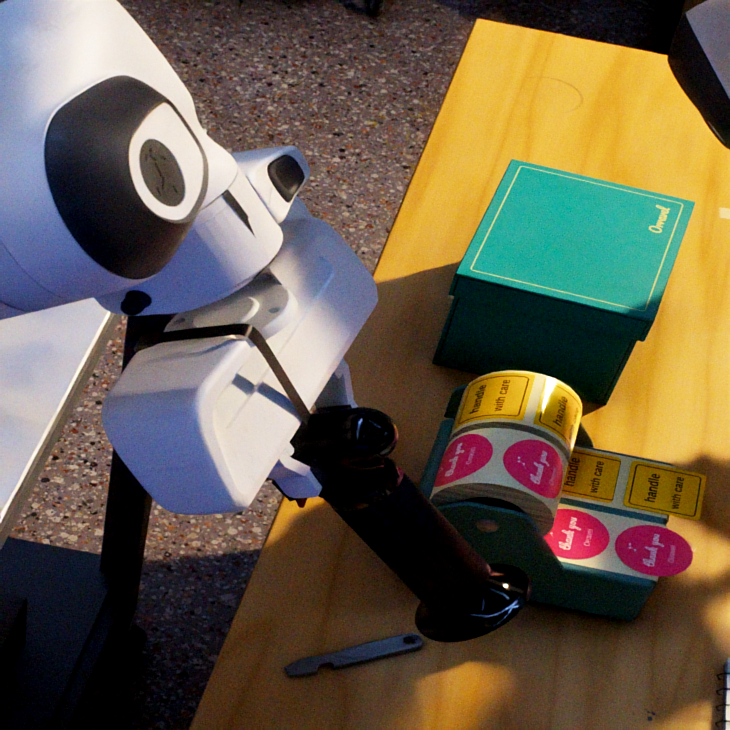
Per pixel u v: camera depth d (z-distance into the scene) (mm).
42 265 695
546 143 1465
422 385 1243
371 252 2668
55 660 1827
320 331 906
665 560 1088
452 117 1475
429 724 1040
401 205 1386
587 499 1117
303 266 901
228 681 1045
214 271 810
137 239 700
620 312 1170
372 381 1240
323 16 3107
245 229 815
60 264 695
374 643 1072
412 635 1079
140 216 698
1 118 698
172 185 721
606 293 1181
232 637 1068
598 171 1446
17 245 689
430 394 1237
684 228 1242
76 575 1908
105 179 687
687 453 1226
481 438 1060
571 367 1227
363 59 3028
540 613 1110
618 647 1098
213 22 3053
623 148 1473
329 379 931
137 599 2152
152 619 2133
